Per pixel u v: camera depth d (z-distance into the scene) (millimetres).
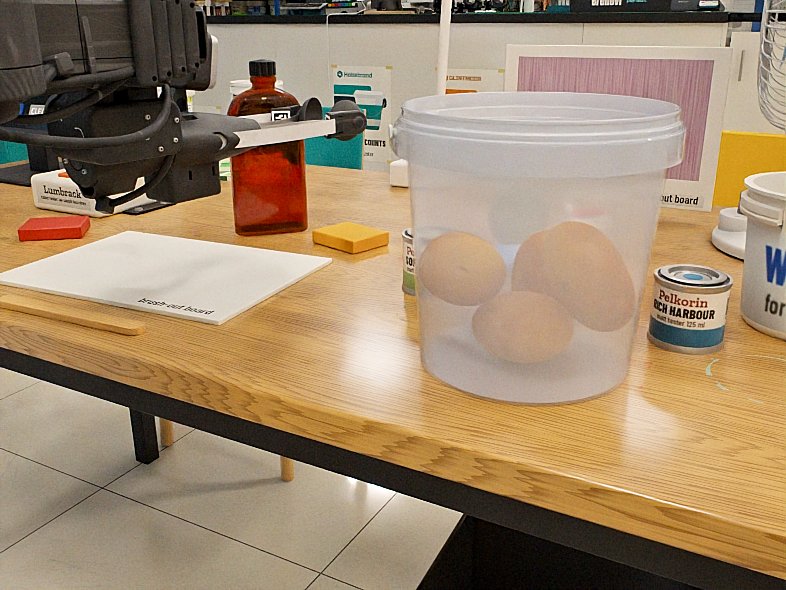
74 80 437
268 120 767
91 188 592
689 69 995
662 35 3758
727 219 920
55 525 1641
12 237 985
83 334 680
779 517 427
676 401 556
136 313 728
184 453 1909
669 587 920
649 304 744
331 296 770
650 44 3796
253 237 979
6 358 817
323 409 551
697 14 3630
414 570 1501
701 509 435
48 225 977
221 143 632
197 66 511
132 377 644
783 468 473
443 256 579
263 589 1453
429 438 512
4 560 1535
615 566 943
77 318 700
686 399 559
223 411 602
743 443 501
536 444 501
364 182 1302
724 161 1478
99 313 709
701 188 1031
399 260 883
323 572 1497
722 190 1487
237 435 676
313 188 1258
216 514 1674
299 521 1649
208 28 5070
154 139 532
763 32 798
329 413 548
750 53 3616
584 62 1056
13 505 1709
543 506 483
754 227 662
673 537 446
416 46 4397
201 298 752
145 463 1862
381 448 534
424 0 7791
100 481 1796
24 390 2239
